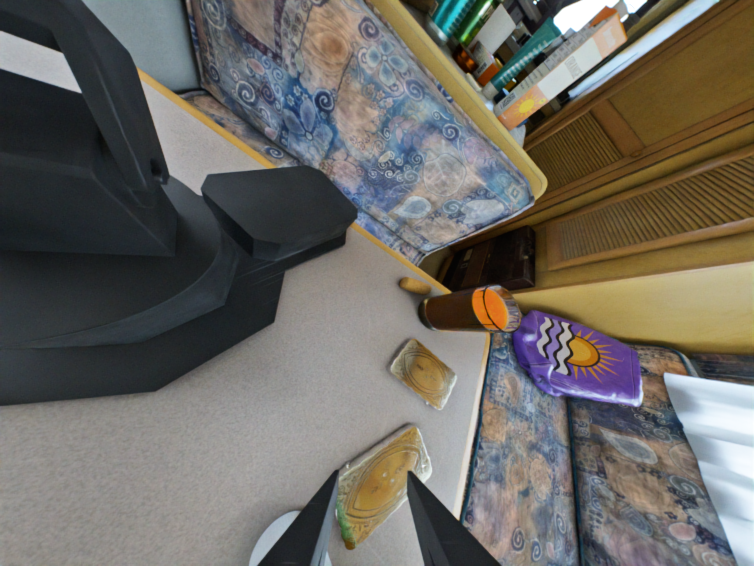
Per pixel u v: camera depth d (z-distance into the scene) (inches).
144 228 2.62
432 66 15.10
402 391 8.52
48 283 2.80
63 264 2.93
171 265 3.55
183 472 4.82
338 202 7.58
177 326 5.39
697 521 19.74
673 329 28.24
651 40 35.81
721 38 27.36
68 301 2.83
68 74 6.44
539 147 44.73
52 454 4.06
